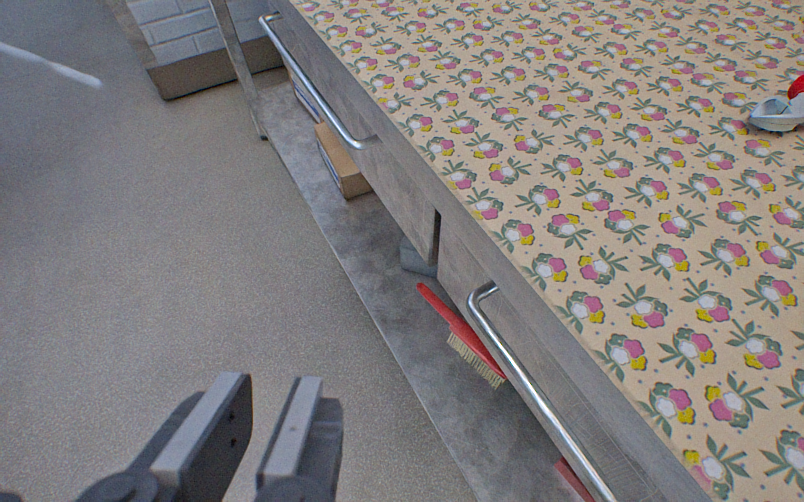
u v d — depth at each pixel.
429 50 0.358
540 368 0.332
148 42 1.589
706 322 0.219
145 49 1.599
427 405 0.909
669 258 0.241
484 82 0.333
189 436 0.090
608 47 0.358
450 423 0.888
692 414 0.194
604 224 0.255
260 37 1.773
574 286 0.231
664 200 0.265
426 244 0.446
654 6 0.395
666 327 0.218
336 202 1.226
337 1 0.405
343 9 0.396
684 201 0.264
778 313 0.222
